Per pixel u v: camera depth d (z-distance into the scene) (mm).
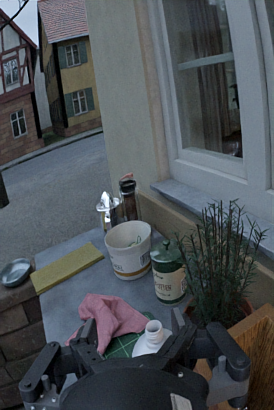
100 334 604
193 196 988
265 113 626
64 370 157
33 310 1216
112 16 1168
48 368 134
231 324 443
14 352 1200
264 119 628
